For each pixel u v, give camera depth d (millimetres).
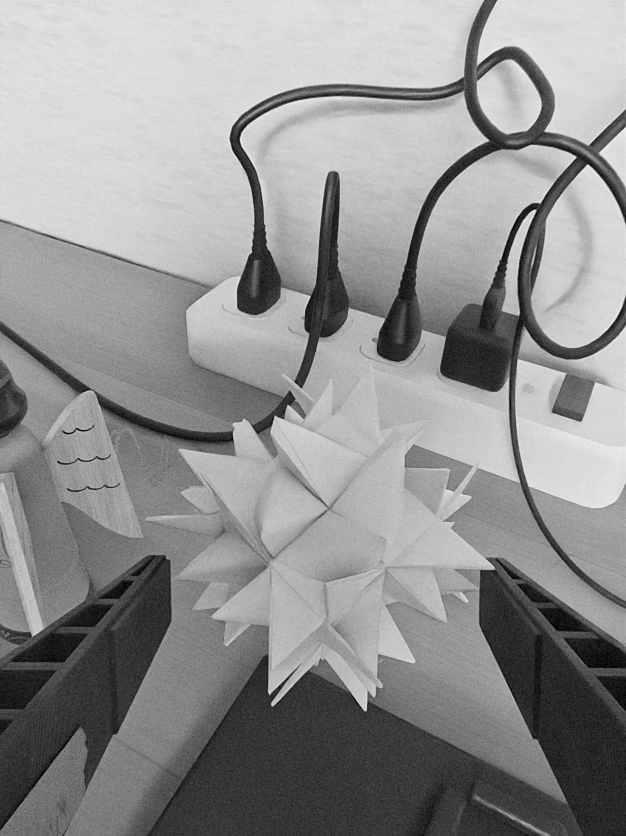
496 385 325
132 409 363
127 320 431
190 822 199
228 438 341
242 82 397
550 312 384
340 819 201
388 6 340
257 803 204
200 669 249
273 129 403
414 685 248
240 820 200
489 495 327
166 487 319
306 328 362
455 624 270
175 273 500
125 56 424
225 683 245
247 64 390
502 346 313
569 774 94
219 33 388
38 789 80
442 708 242
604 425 317
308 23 362
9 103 487
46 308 437
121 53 424
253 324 369
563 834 197
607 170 266
